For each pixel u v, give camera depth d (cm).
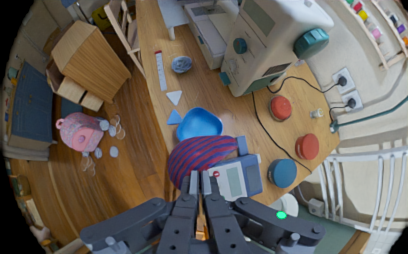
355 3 14.3
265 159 36.8
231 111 38.4
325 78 44.2
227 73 35.2
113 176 90.2
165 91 36.8
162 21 42.8
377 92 22.0
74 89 55.7
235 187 29.5
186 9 37.1
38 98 49.8
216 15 37.4
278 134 39.1
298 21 11.7
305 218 65.6
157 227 6.0
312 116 41.9
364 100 28.7
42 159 56.3
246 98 40.0
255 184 30.4
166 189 96.6
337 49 32.7
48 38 58.7
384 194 16.5
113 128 96.5
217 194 8.0
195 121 35.6
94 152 90.8
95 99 81.9
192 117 35.3
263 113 39.8
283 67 27.1
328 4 24.9
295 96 43.4
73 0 32.5
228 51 29.4
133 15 111.3
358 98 30.8
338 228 36.9
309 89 45.6
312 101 44.5
